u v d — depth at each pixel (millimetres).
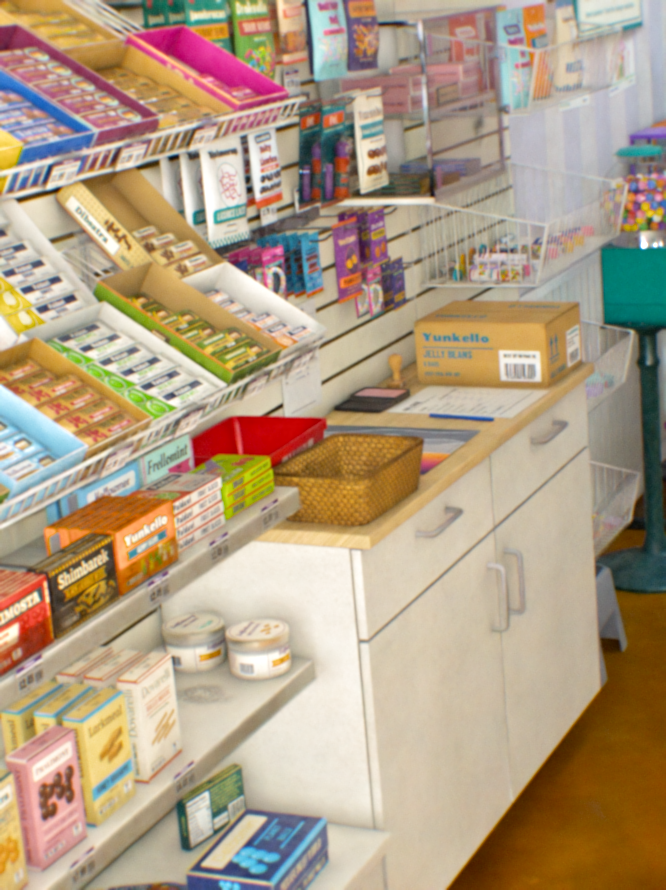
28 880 2404
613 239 4556
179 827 3093
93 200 2825
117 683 2624
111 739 2558
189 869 2869
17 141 2125
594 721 4276
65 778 2456
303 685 3036
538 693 3825
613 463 5647
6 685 2278
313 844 2953
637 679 4492
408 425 3619
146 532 2579
